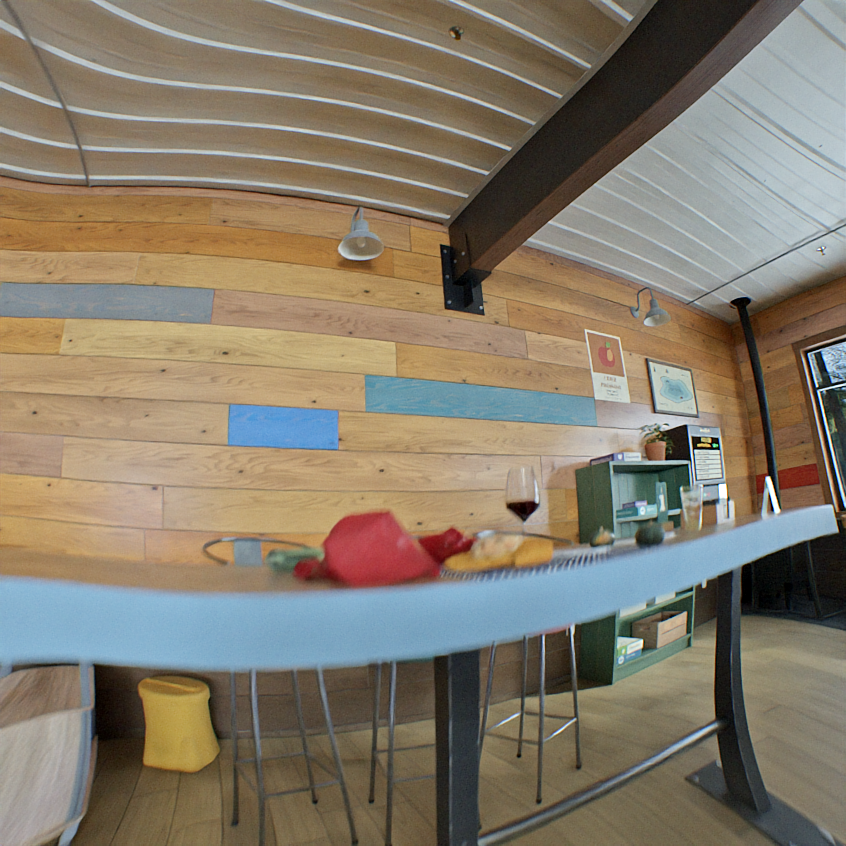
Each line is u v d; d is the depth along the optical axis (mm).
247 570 1053
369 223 3128
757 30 1276
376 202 3072
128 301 2415
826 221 2846
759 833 1223
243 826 1306
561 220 3279
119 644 501
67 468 2107
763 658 2415
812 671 2192
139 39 1596
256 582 774
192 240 2634
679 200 2820
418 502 2826
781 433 4151
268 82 1949
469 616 696
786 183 2476
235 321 2642
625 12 1559
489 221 2851
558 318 3587
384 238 3144
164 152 2294
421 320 3104
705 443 3609
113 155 2219
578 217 3221
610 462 3009
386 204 3099
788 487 4015
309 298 2845
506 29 1650
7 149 2054
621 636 3189
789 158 2287
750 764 1312
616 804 1323
